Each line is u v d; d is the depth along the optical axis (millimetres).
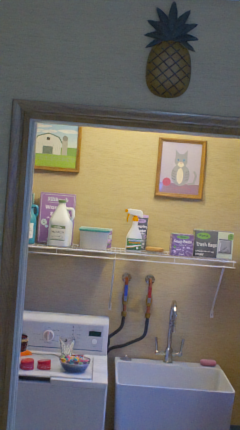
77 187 4728
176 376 4671
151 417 4192
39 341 4502
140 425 4195
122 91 2720
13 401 2780
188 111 2729
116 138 4721
